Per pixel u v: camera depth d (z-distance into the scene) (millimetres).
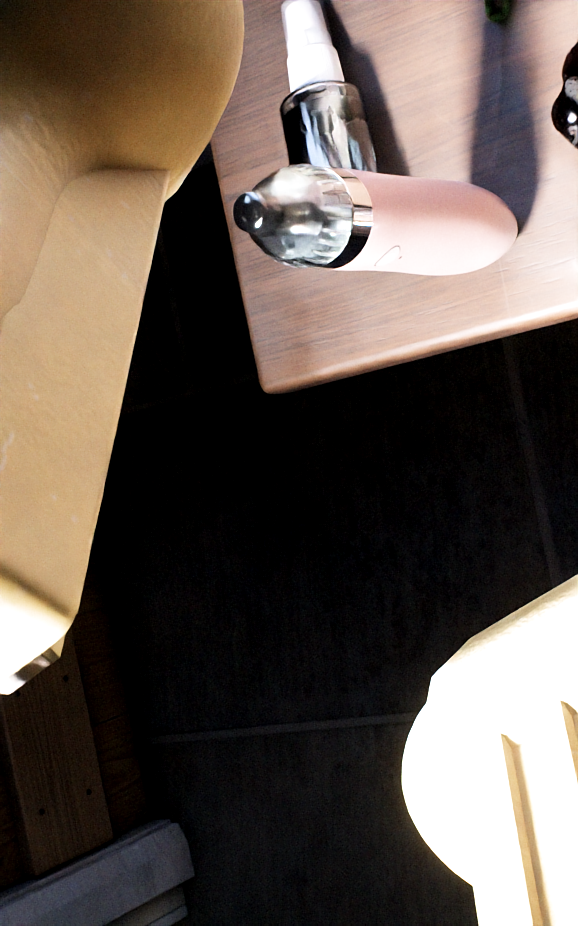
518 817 90
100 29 56
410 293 610
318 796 1658
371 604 1588
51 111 55
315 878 1674
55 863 1629
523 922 85
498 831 90
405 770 102
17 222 51
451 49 587
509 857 89
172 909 1771
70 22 55
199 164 1642
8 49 54
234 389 1664
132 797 1778
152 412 1738
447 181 520
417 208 487
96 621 1780
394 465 1552
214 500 1699
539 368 1442
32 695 1645
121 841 1719
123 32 56
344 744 1629
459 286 597
